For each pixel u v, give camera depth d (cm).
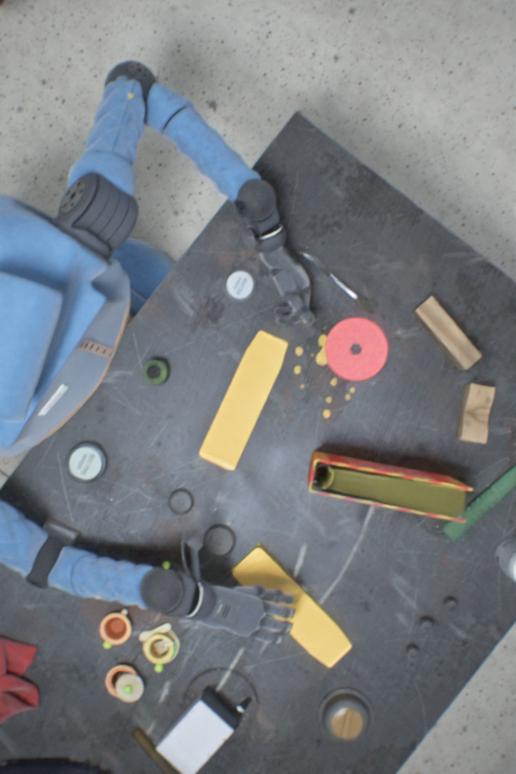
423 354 251.3
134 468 252.4
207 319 252.4
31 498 252.8
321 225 252.1
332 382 251.6
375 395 251.4
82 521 252.5
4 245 210.1
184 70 339.5
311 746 250.9
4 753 252.3
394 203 251.8
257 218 234.1
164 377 244.8
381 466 239.4
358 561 251.1
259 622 225.8
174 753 243.5
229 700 251.4
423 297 251.4
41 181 340.1
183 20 339.7
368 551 251.1
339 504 251.3
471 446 250.8
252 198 231.9
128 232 216.7
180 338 252.5
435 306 242.5
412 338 251.4
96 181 213.5
